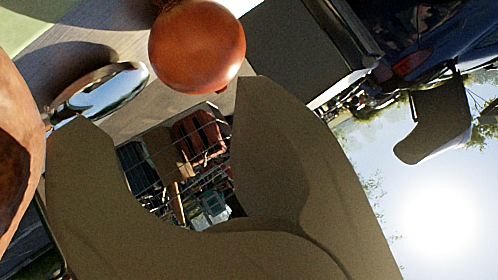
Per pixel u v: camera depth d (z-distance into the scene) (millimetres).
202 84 228
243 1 292
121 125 2797
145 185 1570
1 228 105
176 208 1553
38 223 4210
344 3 1421
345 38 1550
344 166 96
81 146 99
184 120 1634
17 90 112
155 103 2797
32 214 3631
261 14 1501
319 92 1441
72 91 234
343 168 96
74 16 186
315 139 104
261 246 77
